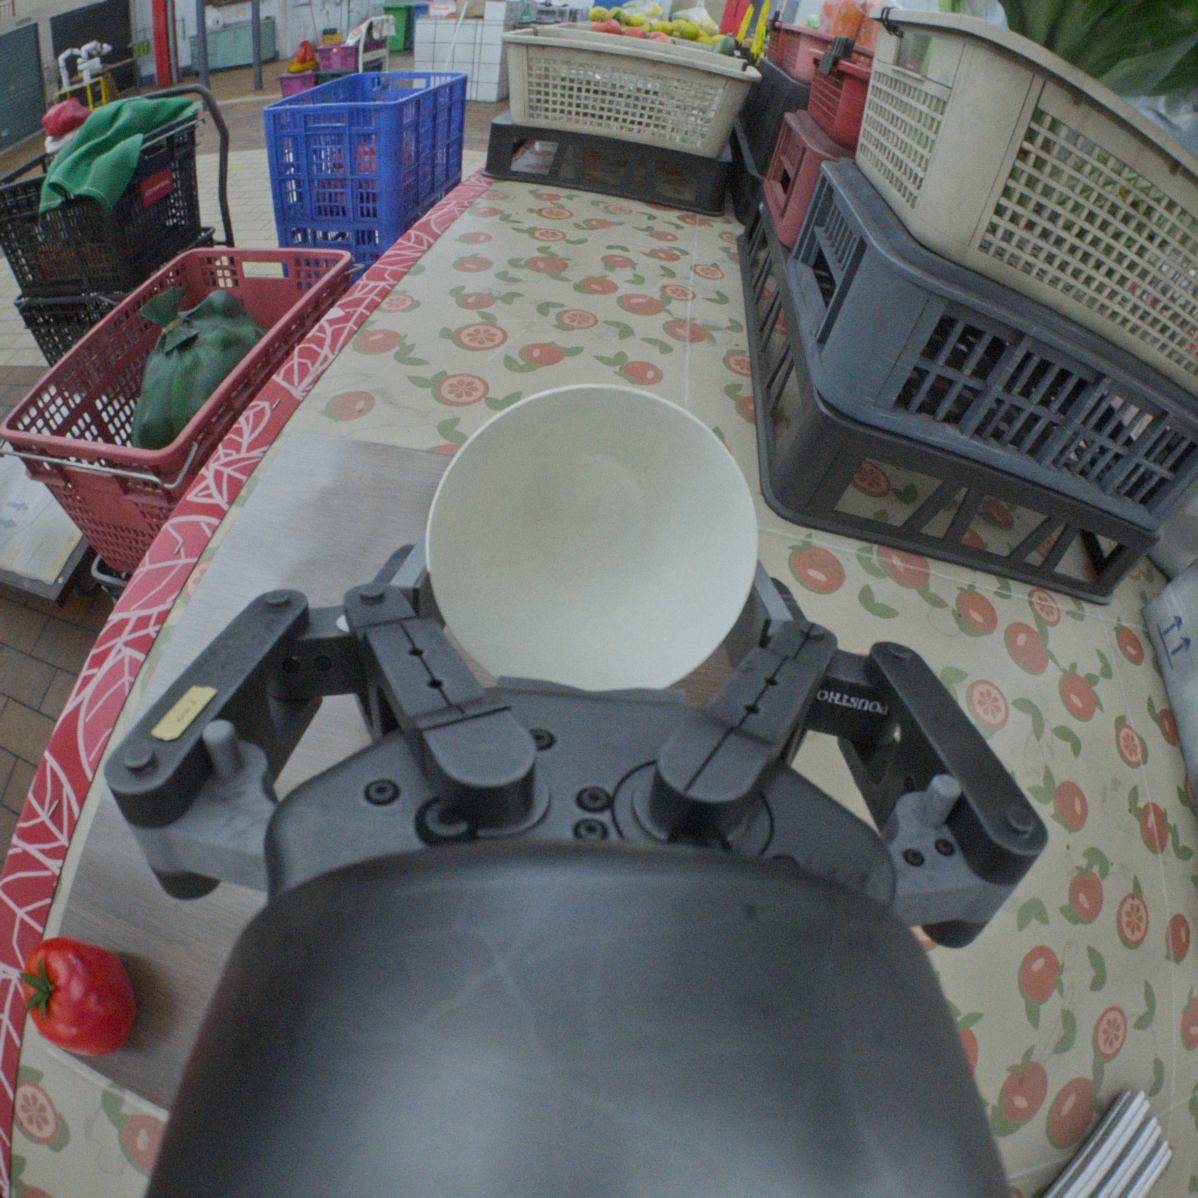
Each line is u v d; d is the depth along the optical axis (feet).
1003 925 0.960
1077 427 1.171
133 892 0.760
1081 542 1.724
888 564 1.476
